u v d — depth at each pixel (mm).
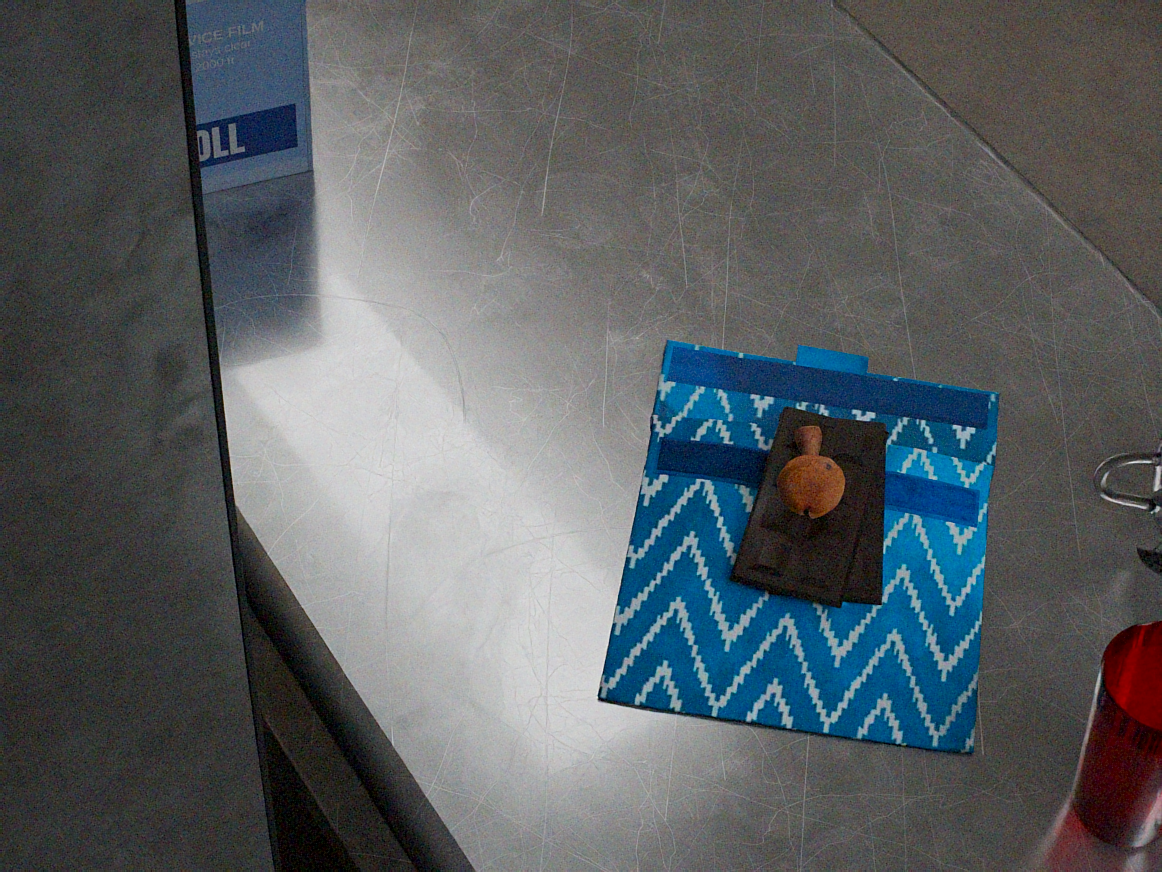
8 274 767
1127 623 1301
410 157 1514
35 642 908
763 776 1217
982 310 1457
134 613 931
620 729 1230
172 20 732
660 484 1336
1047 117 3026
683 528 1313
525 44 1600
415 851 1188
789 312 1442
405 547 1300
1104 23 3178
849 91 1590
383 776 1207
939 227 1505
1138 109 3055
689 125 1554
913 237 1496
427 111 1546
